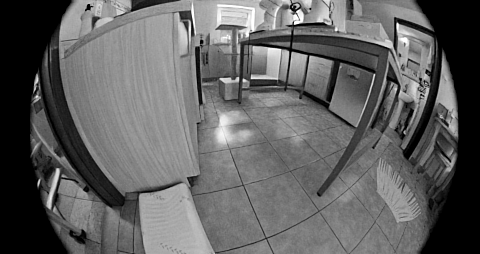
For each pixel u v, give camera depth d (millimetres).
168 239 351
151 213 425
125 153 429
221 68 2880
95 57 194
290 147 1030
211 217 542
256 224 525
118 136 380
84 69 185
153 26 249
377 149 997
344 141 1121
